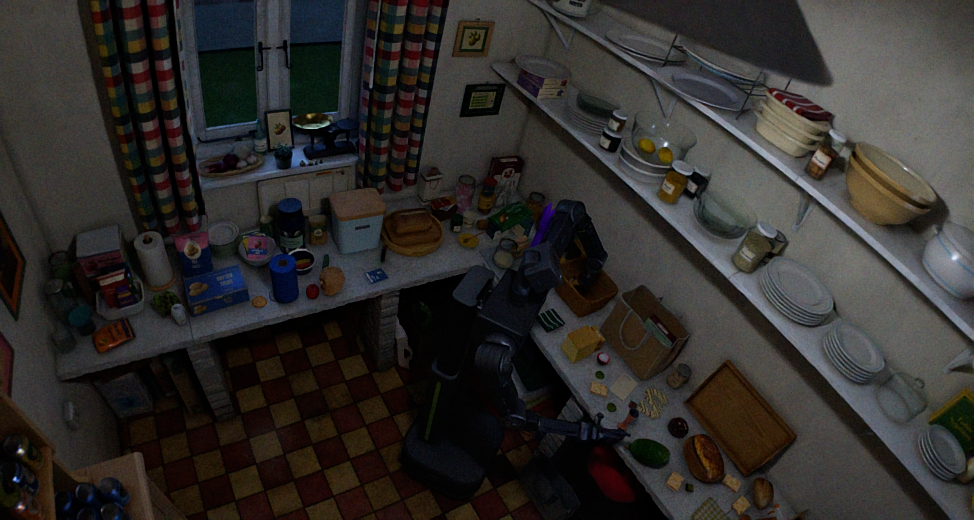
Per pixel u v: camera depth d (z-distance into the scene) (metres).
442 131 2.606
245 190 2.166
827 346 1.407
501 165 2.888
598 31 1.877
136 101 1.484
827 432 1.699
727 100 1.627
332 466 2.320
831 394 1.665
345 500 2.209
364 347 2.898
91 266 1.716
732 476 1.945
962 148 1.135
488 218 2.668
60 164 1.539
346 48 2.214
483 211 2.830
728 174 1.869
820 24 1.401
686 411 2.157
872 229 1.200
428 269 2.423
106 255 1.729
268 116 2.196
